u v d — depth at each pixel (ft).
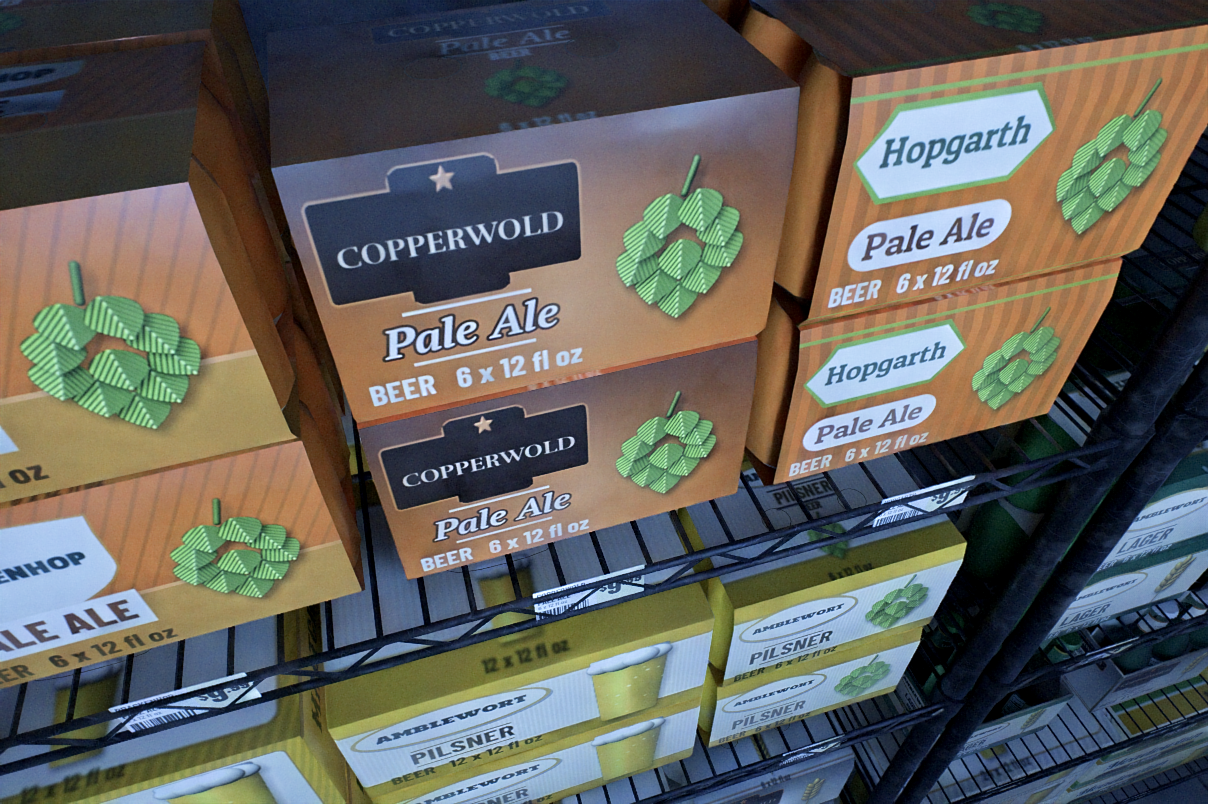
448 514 1.313
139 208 0.840
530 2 1.209
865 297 1.259
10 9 1.221
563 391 1.217
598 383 1.228
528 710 1.884
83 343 0.914
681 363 1.255
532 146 0.928
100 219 0.835
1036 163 1.170
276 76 1.030
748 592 1.901
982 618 2.290
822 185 1.146
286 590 1.323
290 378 1.149
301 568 1.297
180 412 1.017
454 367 1.105
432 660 1.783
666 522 2.042
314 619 2.049
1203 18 1.123
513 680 1.762
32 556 1.106
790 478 1.544
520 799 2.245
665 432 1.340
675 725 2.218
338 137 0.907
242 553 1.231
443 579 1.931
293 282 1.463
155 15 1.194
